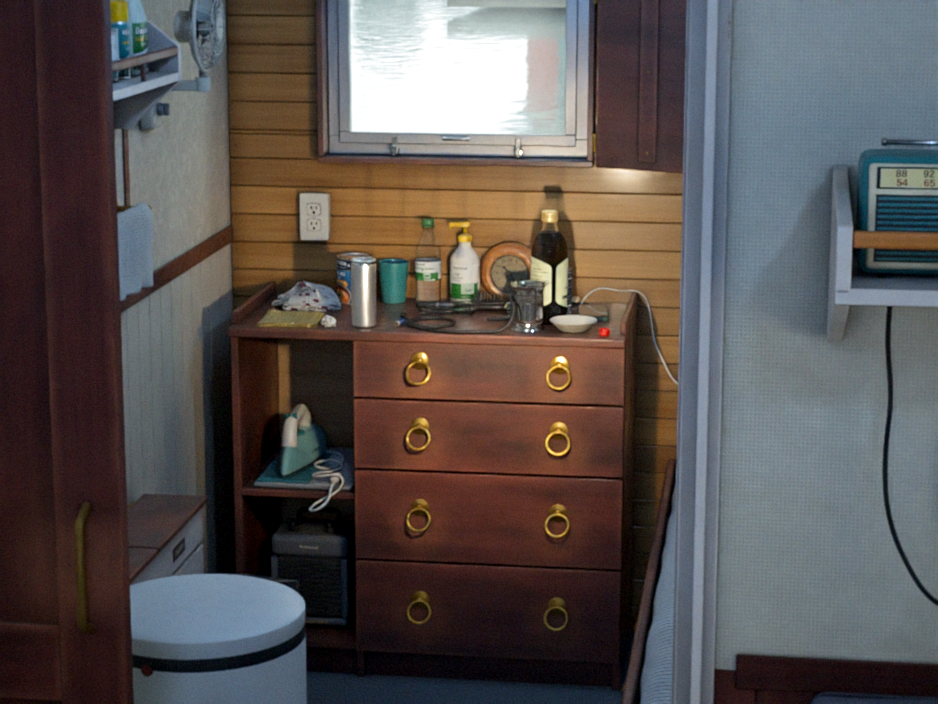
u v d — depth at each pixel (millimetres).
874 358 2508
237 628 3369
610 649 4968
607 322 4989
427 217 5262
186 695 3343
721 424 2550
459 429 4908
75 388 2604
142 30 4199
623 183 5170
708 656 2600
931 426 2516
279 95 5244
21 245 2584
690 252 2499
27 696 2700
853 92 2448
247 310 5055
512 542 4947
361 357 4904
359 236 5290
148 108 4330
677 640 2601
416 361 4873
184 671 3334
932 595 2558
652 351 5247
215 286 5201
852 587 2570
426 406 4907
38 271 2588
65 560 2654
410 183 5244
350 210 5279
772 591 2585
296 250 5320
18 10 2524
